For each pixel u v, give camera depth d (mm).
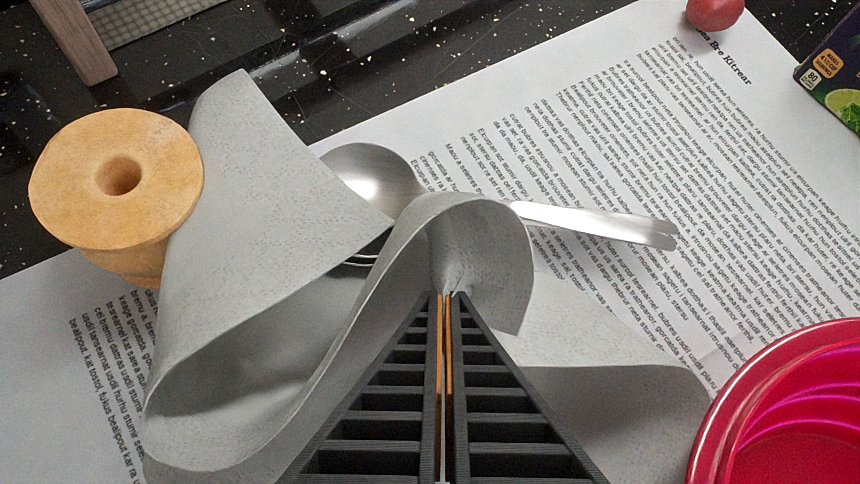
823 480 219
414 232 154
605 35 296
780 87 292
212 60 273
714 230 259
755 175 271
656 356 193
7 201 239
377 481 94
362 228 180
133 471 205
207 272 178
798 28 309
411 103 272
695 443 172
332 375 200
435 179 257
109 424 210
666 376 213
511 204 230
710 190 266
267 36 281
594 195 261
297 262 174
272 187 195
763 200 266
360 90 273
